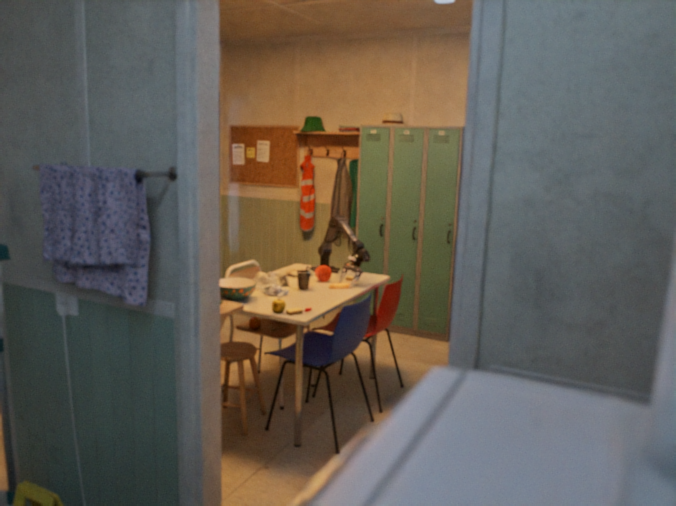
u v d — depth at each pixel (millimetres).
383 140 4811
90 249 1809
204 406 1873
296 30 5208
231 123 6006
